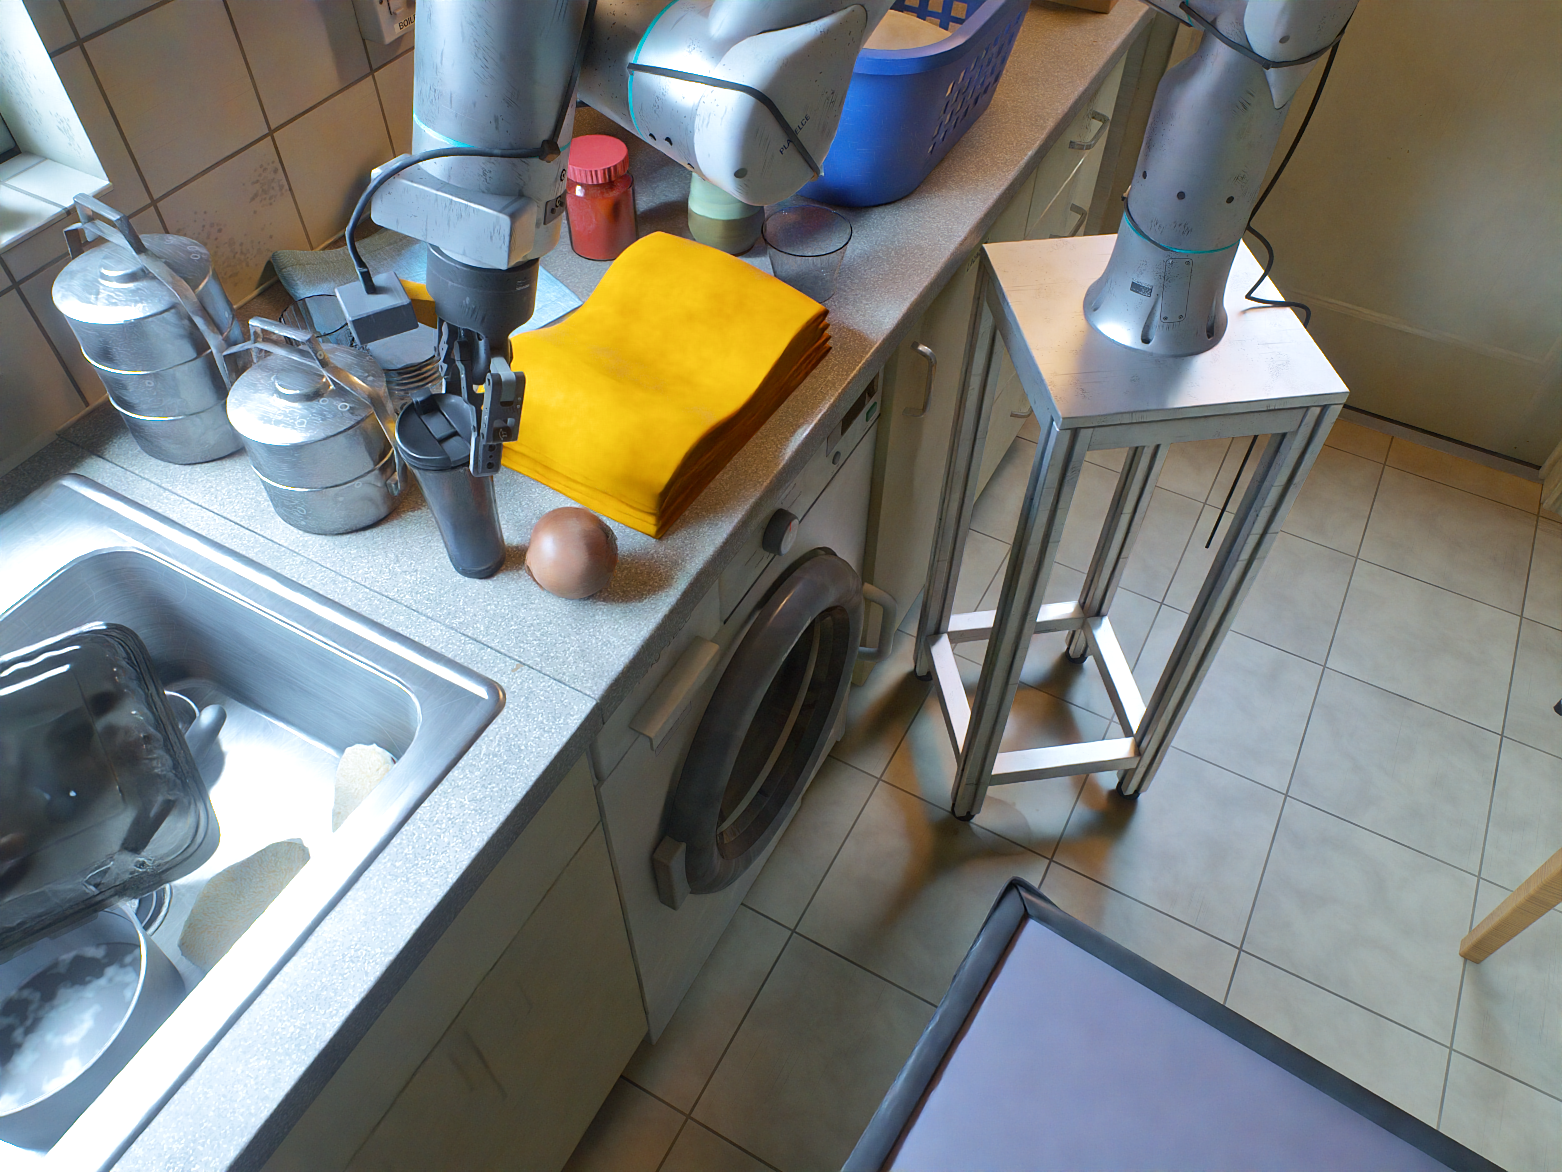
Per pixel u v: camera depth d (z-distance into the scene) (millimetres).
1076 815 1847
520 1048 1082
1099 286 1273
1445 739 1951
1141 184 1153
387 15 1188
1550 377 2247
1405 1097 1572
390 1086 866
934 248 1285
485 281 758
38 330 1019
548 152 701
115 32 979
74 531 987
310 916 764
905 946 1701
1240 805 1863
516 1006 1032
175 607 1020
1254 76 1018
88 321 920
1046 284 1323
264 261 1210
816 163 715
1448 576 2190
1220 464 2382
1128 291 1223
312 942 756
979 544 2227
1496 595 2161
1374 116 2091
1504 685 2026
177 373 972
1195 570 2191
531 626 930
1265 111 1048
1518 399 2307
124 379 967
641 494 980
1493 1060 1606
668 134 692
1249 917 1738
